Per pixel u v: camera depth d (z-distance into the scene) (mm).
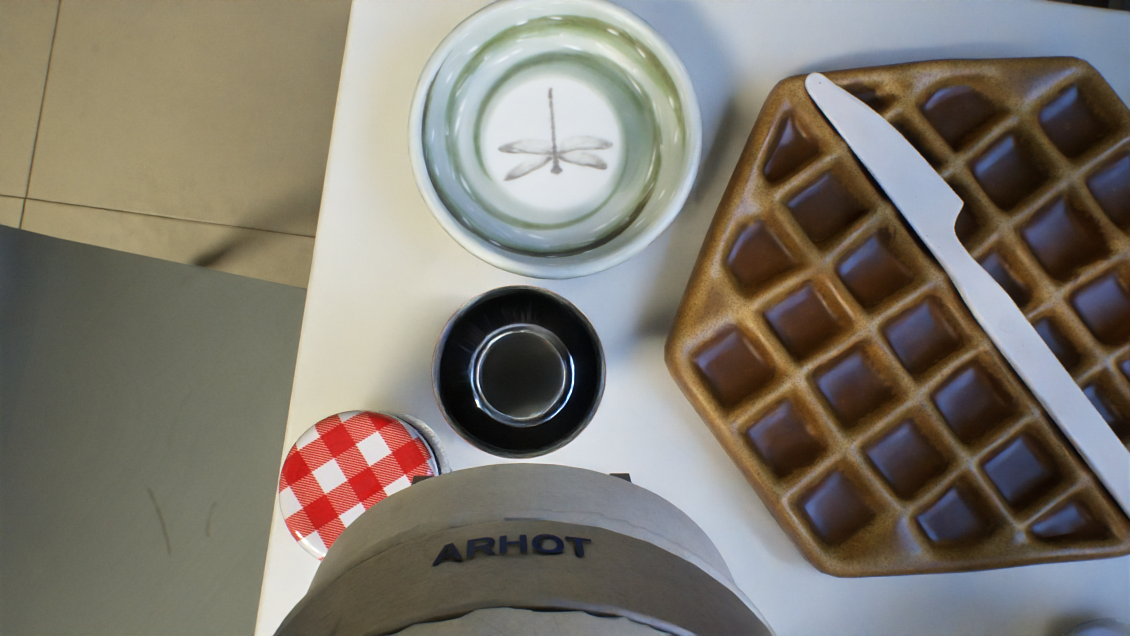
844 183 336
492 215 337
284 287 633
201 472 626
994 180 338
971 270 327
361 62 352
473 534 120
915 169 331
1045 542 326
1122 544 324
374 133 350
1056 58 335
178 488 625
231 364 630
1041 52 353
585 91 343
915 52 353
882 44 353
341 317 345
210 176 1096
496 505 157
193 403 629
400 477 287
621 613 105
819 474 326
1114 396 330
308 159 1098
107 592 622
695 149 326
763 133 333
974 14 354
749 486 342
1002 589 340
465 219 331
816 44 353
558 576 110
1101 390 332
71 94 1102
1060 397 323
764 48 353
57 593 623
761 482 325
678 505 342
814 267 330
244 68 1105
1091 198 332
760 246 336
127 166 1097
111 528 625
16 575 624
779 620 339
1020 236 334
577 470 174
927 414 327
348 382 344
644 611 107
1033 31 354
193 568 621
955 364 329
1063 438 329
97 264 638
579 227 338
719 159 350
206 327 633
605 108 342
